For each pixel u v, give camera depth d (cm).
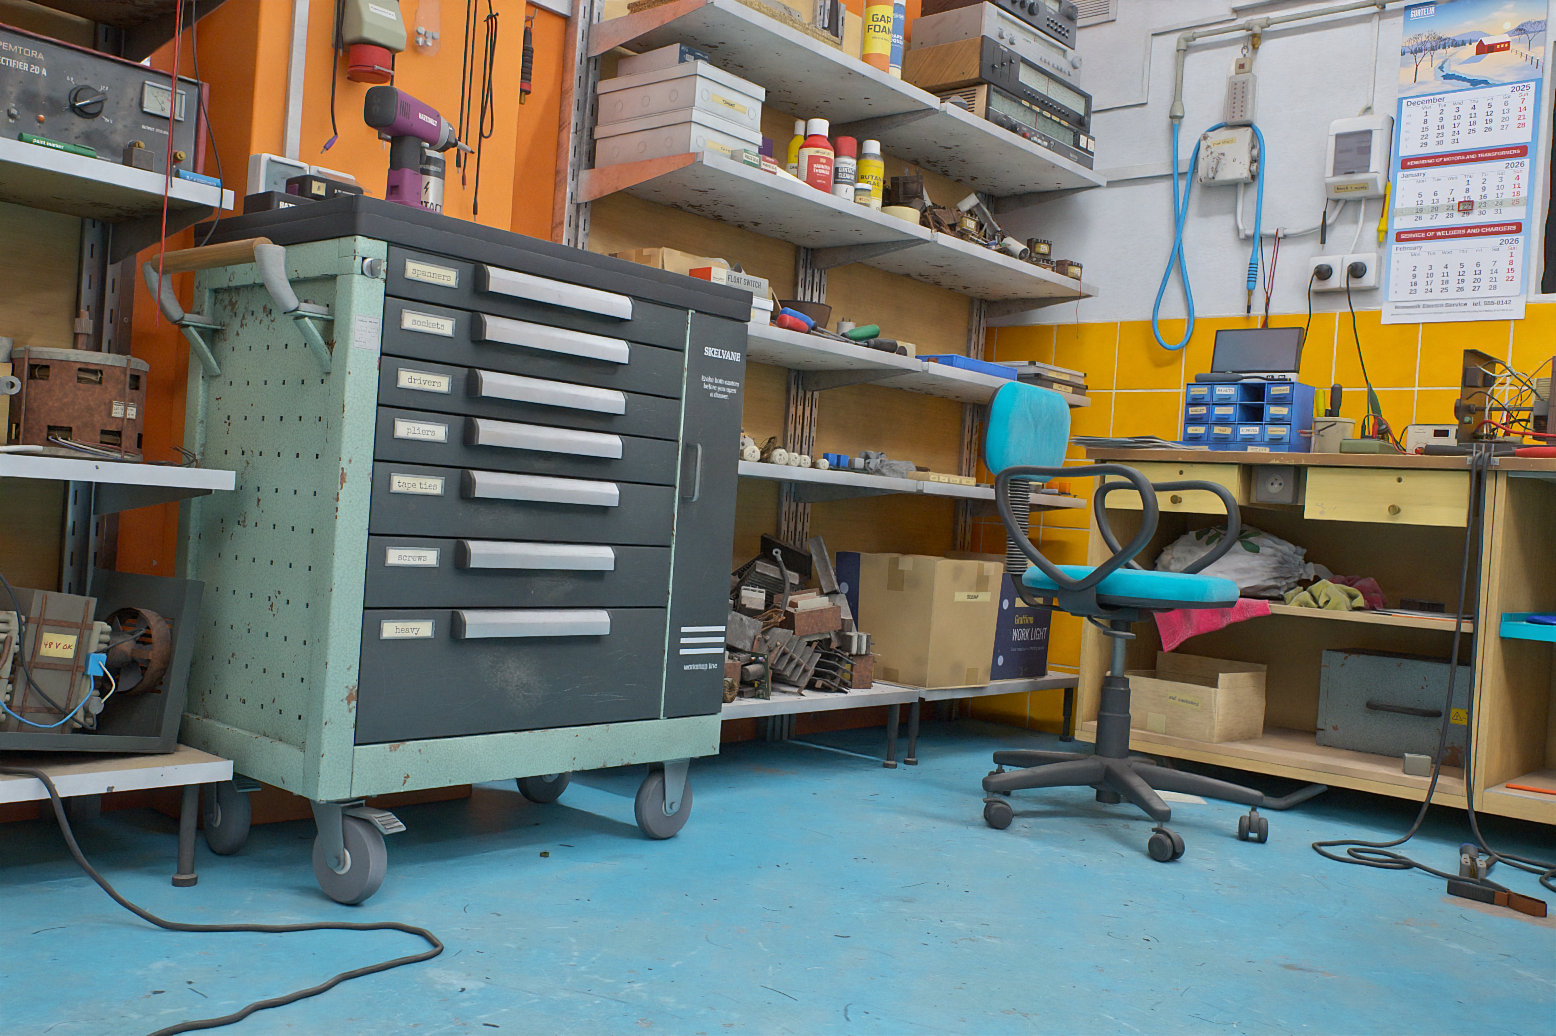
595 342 215.3
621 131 293.3
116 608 209.1
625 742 228.2
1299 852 270.0
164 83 202.9
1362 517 298.0
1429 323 343.8
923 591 334.4
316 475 192.9
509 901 200.4
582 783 288.1
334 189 215.4
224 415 211.0
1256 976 189.7
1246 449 353.3
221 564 209.7
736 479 244.3
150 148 201.9
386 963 168.2
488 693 207.0
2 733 175.6
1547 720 317.5
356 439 187.9
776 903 209.0
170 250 239.6
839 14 362.6
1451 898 241.6
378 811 192.8
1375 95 355.4
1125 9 403.2
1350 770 297.5
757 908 205.6
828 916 204.1
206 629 212.0
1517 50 332.8
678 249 326.0
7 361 193.1
